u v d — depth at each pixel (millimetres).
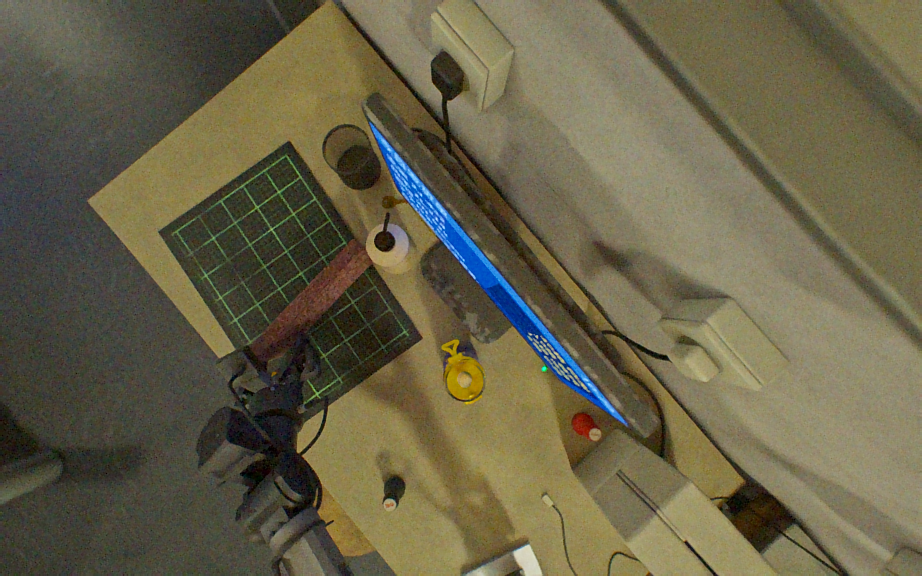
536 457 716
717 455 716
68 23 1511
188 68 1506
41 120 1498
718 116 175
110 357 1467
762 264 321
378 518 712
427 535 711
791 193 172
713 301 403
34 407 1461
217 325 724
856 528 524
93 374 1465
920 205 177
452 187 369
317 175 734
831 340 320
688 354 406
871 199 177
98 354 1467
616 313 693
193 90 1503
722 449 735
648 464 575
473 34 392
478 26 392
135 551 1443
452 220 389
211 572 1440
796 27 180
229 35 1510
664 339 596
